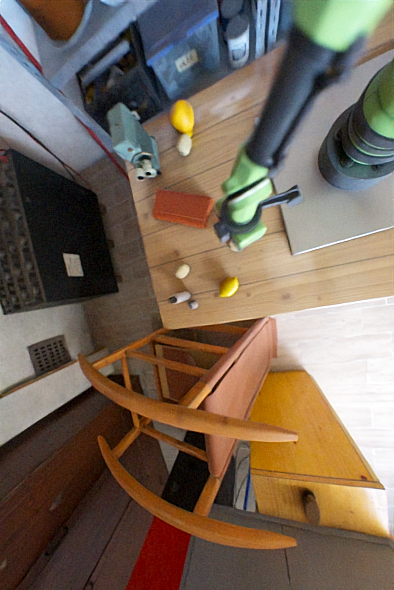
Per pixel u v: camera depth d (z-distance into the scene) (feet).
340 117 0.995
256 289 1.493
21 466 2.598
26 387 3.513
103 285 4.321
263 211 1.385
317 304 1.358
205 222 1.526
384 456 3.490
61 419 3.717
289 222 1.307
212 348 2.253
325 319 3.515
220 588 1.489
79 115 2.479
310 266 1.336
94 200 4.500
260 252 1.440
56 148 3.978
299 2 0.207
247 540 1.148
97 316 5.558
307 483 1.746
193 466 3.520
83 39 1.765
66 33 1.717
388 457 3.466
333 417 2.432
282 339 3.849
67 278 3.425
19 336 3.874
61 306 4.988
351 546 1.563
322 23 0.207
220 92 1.342
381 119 0.730
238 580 1.516
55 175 3.512
